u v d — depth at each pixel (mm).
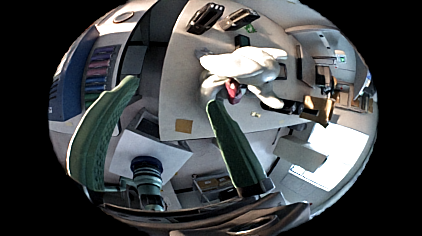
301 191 1709
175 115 293
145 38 531
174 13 339
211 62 121
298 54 459
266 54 141
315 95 775
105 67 162
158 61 925
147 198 212
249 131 443
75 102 123
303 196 1538
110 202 566
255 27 306
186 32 225
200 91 230
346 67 436
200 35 245
